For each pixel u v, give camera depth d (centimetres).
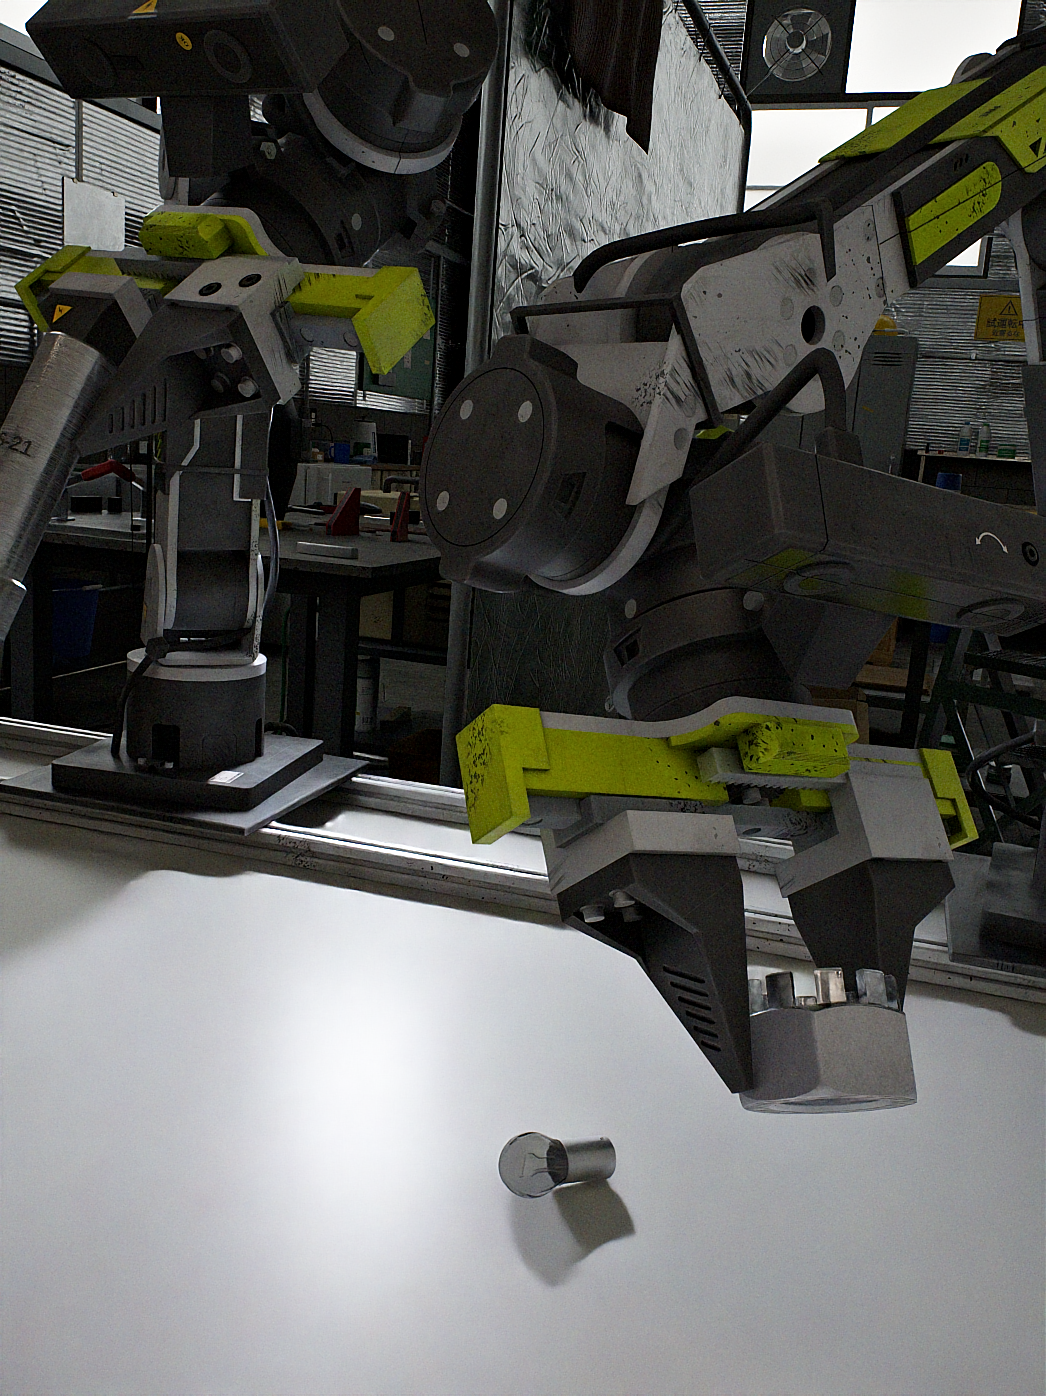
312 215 45.6
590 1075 53.9
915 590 32.5
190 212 44.3
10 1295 37.9
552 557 35.7
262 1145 46.8
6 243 442.4
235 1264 40.1
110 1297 38.2
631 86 184.6
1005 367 782.1
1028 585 33.4
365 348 41.0
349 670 203.7
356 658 205.7
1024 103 43.1
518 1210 44.0
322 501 560.7
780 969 66.7
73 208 472.0
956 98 47.1
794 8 793.2
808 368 33.8
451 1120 49.5
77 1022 55.3
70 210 470.6
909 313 795.0
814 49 792.6
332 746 204.9
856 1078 31.5
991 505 33.5
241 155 44.5
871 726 506.0
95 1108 48.5
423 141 46.0
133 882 72.4
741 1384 36.5
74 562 216.0
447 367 842.8
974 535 32.7
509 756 32.1
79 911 67.6
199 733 81.8
